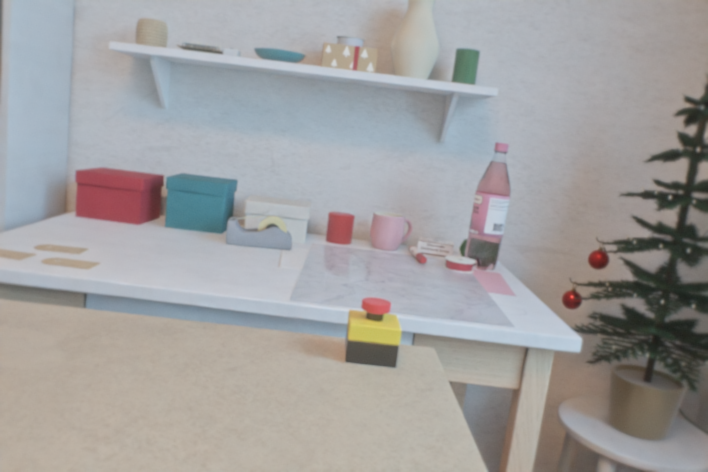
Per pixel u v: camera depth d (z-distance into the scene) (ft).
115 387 2.259
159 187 5.456
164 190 5.732
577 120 5.541
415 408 2.386
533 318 3.733
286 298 3.522
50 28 5.076
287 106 5.579
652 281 4.624
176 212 5.131
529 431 3.640
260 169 5.679
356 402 2.376
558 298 5.818
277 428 2.102
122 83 5.578
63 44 5.326
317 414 2.239
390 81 4.948
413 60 5.052
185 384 2.352
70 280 3.448
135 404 2.150
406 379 2.659
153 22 5.094
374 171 5.659
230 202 5.362
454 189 5.669
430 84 4.945
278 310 3.450
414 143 5.608
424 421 2.286
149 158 5.686
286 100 5.570
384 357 2.756
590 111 5.525
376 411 2.320
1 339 2.564
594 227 5.698
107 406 2.112
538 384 3.590
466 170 5.638
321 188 5.696
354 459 1.964
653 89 5.481
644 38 5.410
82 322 2.867
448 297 3.968
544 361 3.566
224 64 5.106
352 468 1.911
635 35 5.408
